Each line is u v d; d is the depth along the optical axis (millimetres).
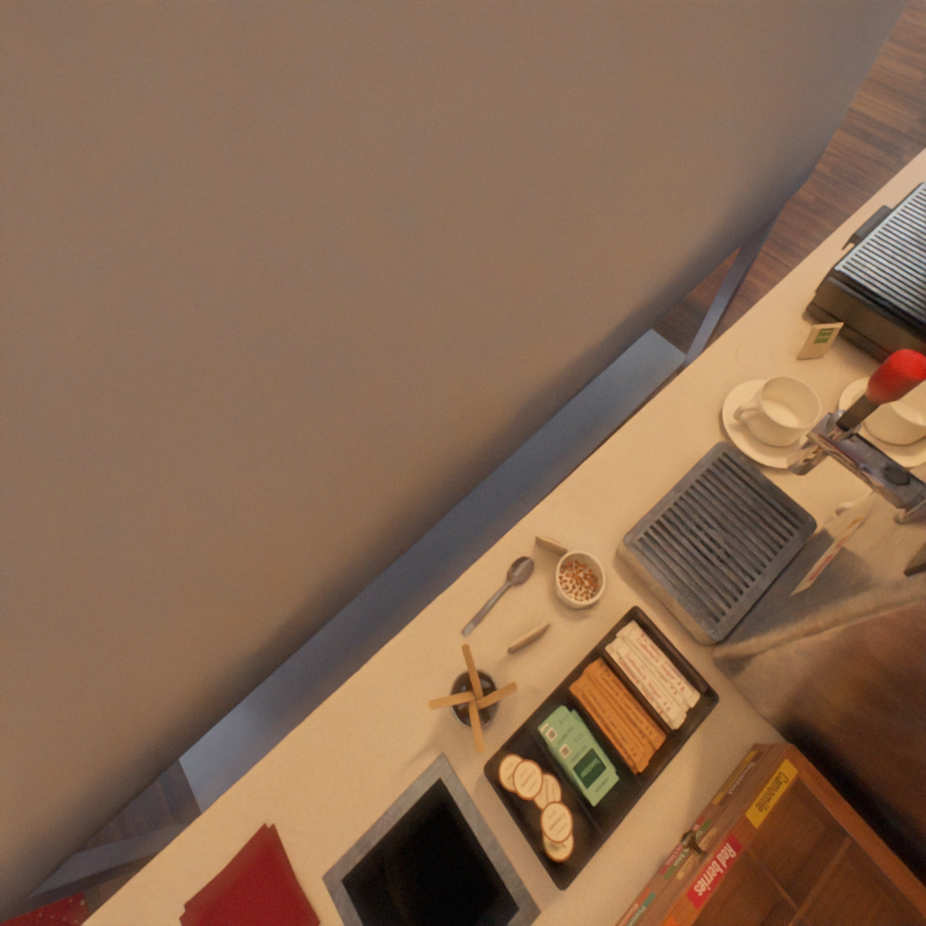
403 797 555
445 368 518
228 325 309
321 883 527
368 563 699
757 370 778
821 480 691
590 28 364
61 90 194
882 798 447
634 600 635
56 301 237
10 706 384
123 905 530
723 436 731
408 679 611
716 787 543
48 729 434
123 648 436
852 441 399
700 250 854
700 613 581
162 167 233
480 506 1430
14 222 208
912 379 332
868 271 748
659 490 700
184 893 531
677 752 517
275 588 558
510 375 638
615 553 664
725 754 555
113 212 230
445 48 294
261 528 468
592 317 707
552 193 457
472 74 318
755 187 848
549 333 640
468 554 1369
